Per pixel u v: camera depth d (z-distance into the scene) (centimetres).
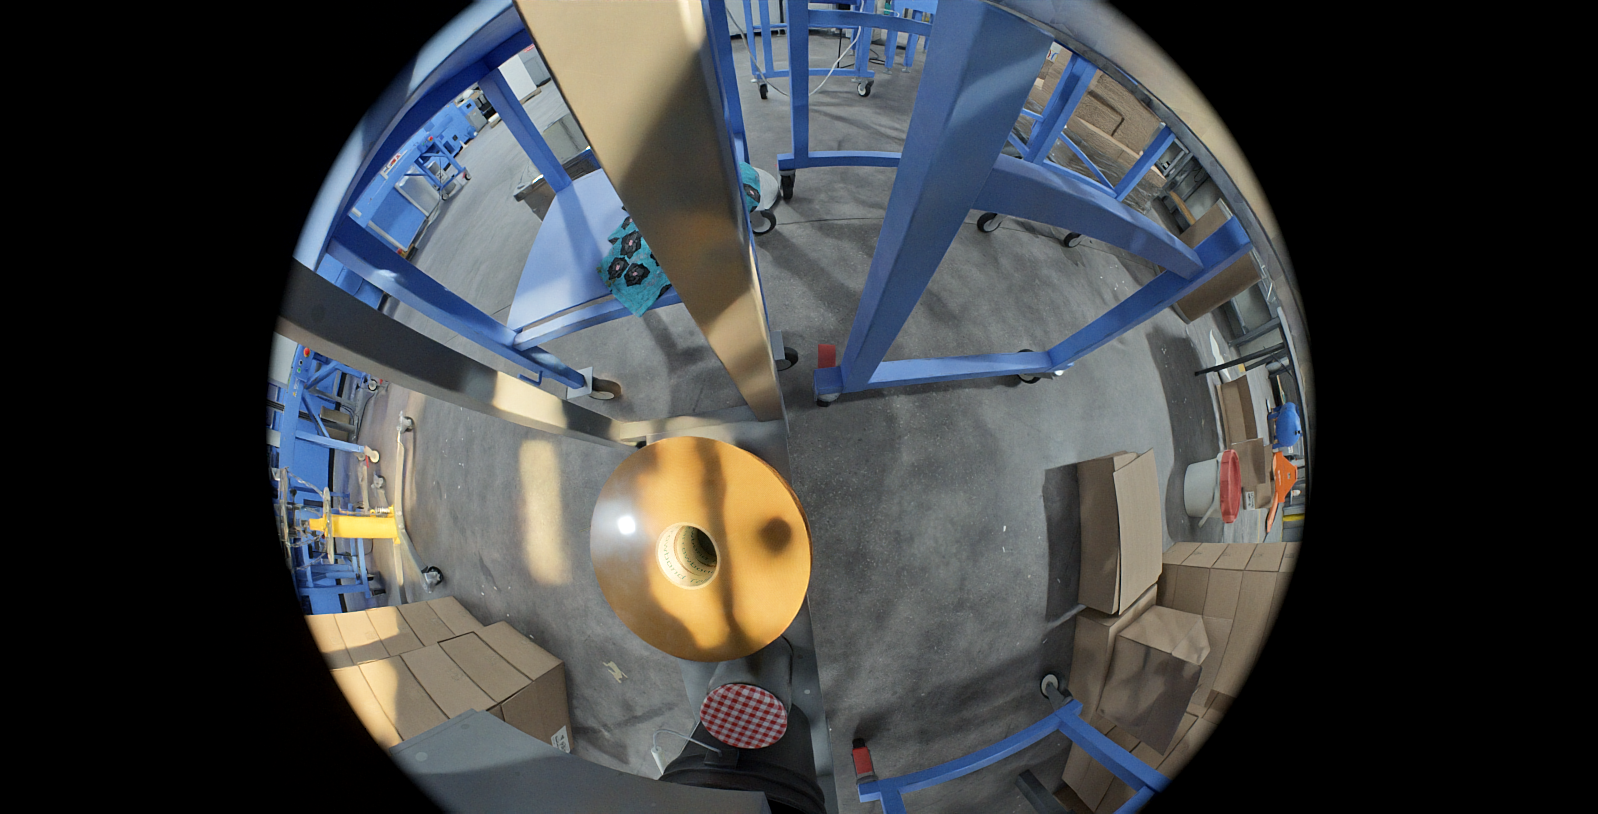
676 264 13.0
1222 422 62.4
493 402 23.6
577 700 55.0
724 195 9.7
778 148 97.0
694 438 35.1
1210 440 61.6
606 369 76.9
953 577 62.4
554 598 63.1
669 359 76.6
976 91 7.2
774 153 96.0
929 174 13.1
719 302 16.9
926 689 55.6
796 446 70.7
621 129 5.8
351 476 74.4
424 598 59.2
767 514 33.1
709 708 24.0
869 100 110.4
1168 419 66.6
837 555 65.1
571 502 69.2
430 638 34.6
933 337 75.6
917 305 77.8
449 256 105.0
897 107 108.5
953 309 77.4
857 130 100.3
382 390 86.7
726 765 20.5
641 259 38.7
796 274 80.9
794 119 55.8
